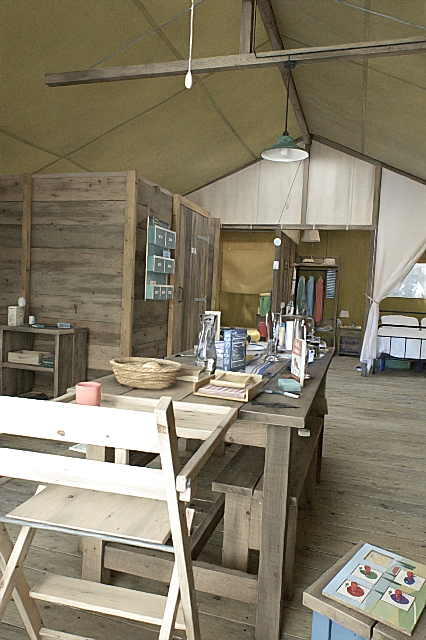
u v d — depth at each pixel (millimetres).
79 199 3919
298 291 8659
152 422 825
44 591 1258
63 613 1595
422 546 2141
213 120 5316
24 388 3953
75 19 3177
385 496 2660
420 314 8644
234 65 3150
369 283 6556
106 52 3598
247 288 9555
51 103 3962
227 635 1530
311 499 2441
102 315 3907
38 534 2083
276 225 6888
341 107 5180
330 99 5131
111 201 3834
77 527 1045
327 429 3931
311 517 2367
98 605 1213
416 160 5613
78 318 3975
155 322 4386
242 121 5615
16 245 4123
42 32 3182
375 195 6479
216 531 2193
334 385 5869
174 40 3775
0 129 4078
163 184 6620
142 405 1445
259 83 4929
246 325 9612
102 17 3252
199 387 1610
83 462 927
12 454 959
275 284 6939
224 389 1579
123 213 3808
